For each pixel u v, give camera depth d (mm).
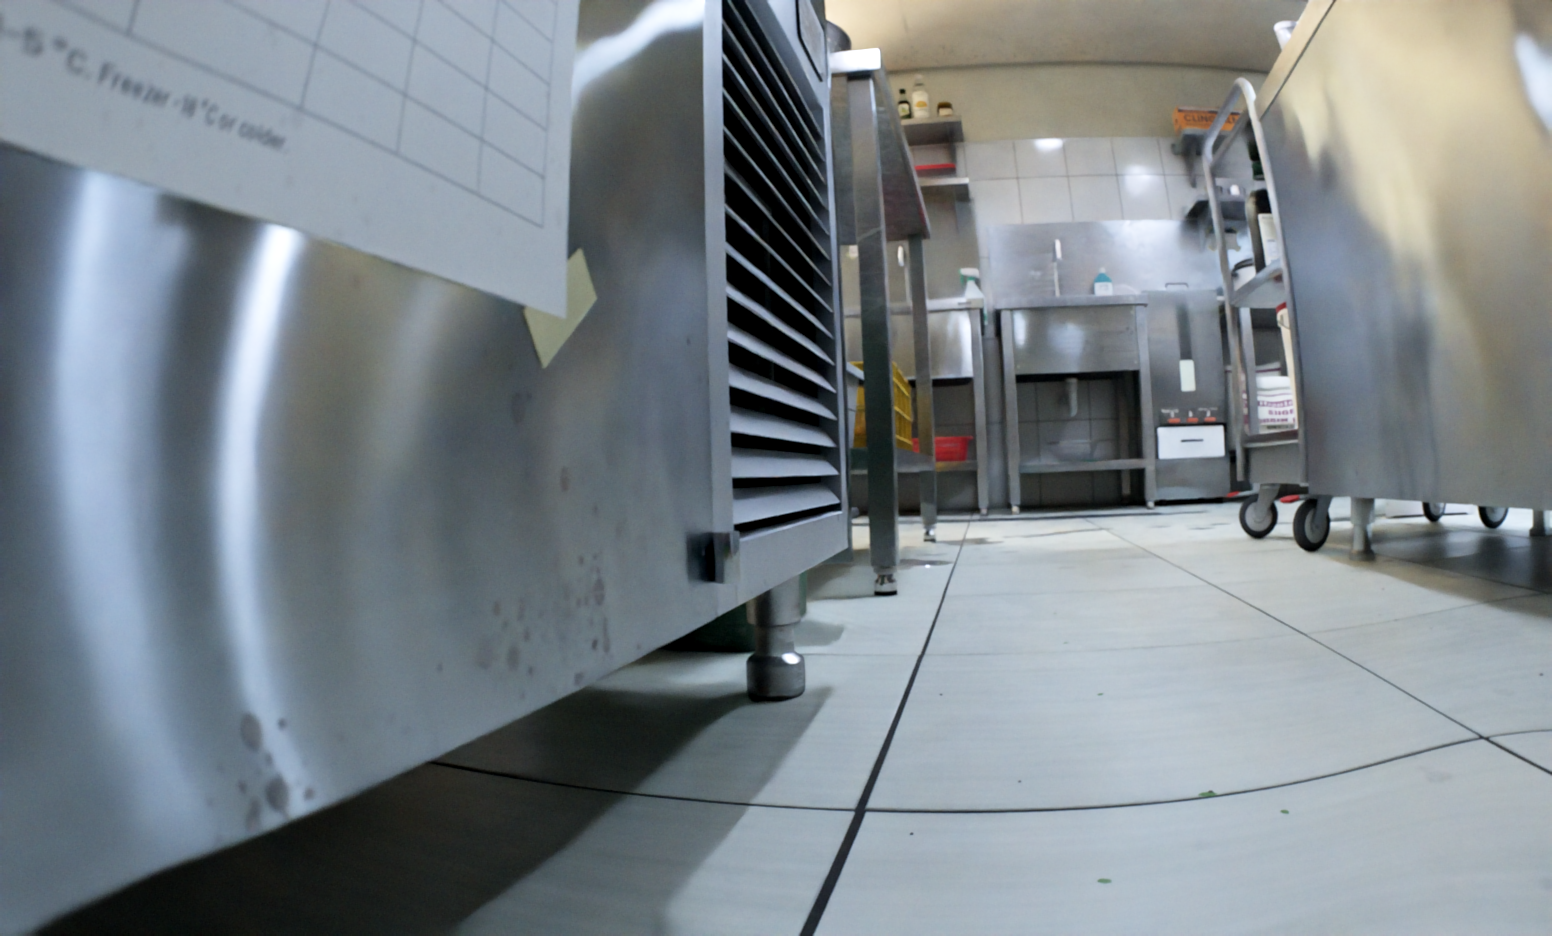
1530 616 535
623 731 577
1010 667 725
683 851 372
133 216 90
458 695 177
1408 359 807
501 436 202
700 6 363
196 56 95
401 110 158
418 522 168
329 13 129
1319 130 978
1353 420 1021
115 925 200
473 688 184
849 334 3362
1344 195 942
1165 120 3654
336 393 144
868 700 646
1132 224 3703
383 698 152
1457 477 678
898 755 507
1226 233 3577
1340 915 210
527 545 212
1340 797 318
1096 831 358
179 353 104
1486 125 517
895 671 741
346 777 137
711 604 353
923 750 514
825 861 357
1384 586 867
